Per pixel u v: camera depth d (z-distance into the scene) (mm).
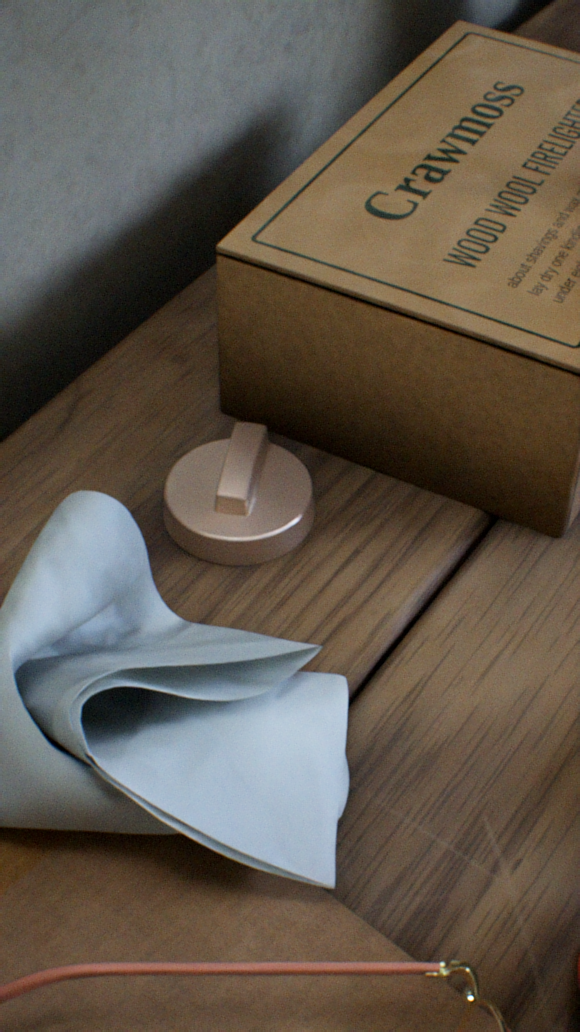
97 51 445
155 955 336
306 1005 330
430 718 396
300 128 581
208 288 518
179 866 353
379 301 413
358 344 427
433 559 436
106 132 469
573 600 428
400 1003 332
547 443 421
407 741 390
